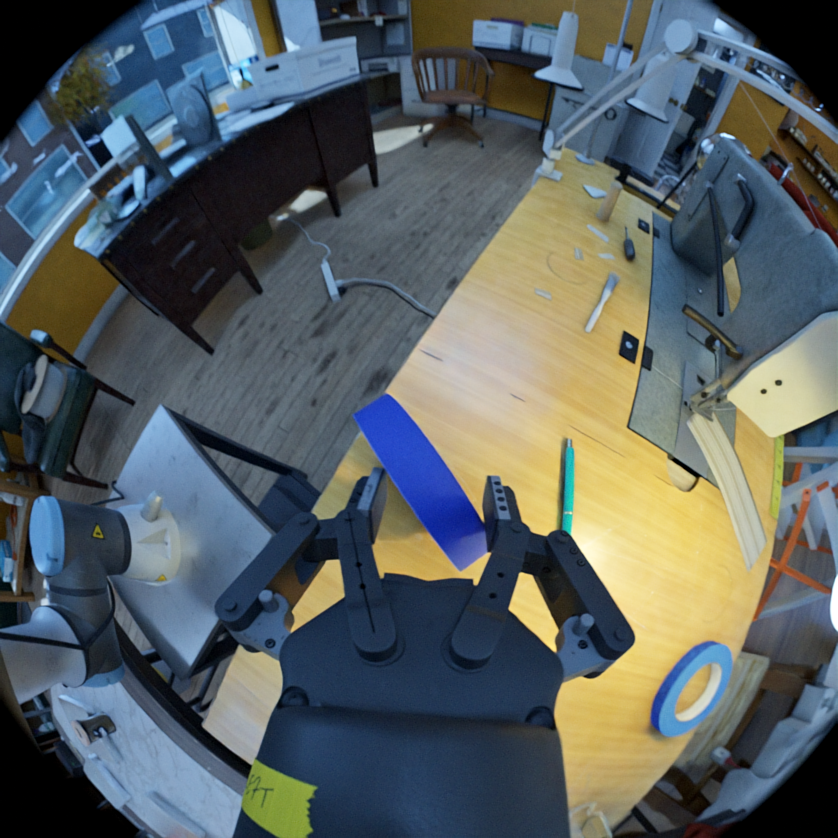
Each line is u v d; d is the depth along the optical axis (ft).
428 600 0.284
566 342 0.986
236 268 3.534
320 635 0.233
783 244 0.323
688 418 0.884
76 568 0.485
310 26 2.538
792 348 0.329
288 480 2.845
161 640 0.876
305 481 2.895
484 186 5.112
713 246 0.955
